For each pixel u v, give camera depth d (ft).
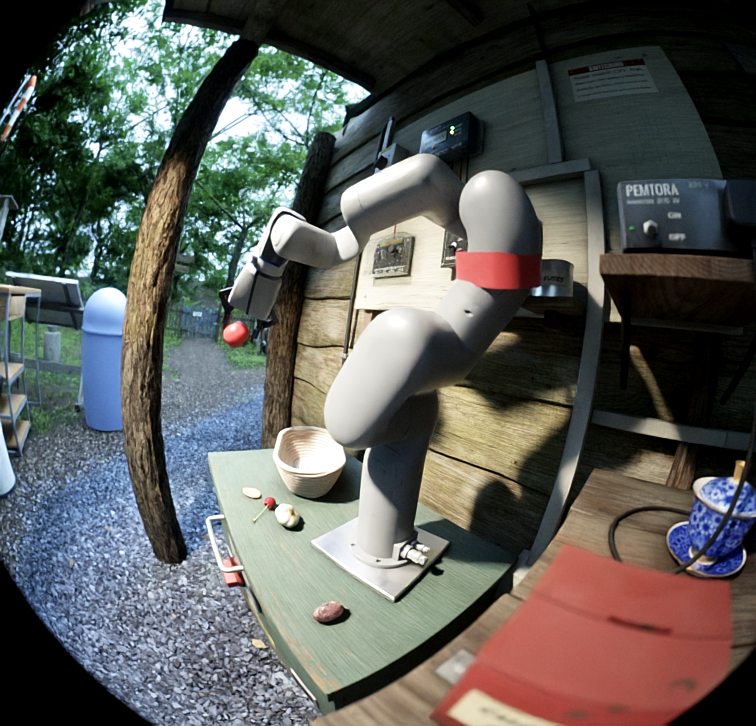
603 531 0.703
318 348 3.929
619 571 0.238
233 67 1.986
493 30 2.247
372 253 2.865
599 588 0.217
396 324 0.911
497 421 1.864
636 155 1.099
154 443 2.046
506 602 0.457
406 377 0.883
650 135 1.005
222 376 12.180
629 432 1.234
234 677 0.821
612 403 1.310
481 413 1.967
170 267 2.199
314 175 4.240
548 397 1.600
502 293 0.960
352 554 1.217
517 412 1.773
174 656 0.680
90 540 1.301
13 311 1.382
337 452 2.158
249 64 2.189
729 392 0.685
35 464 1.385
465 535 1.552
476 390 2.034
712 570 0.275
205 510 3.266
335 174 4.267
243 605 1.839
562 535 0.720
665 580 0.181
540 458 1.588
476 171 1.974
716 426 0.832
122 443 3.864
